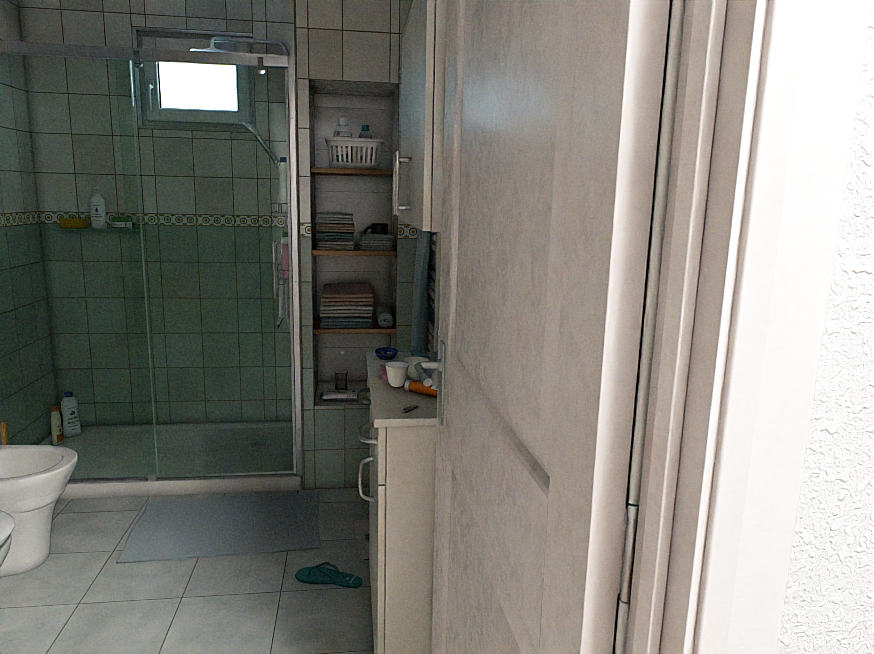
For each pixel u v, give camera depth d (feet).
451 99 4.105
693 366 1.666
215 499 9.698
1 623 6.879
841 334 1.592
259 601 7.354
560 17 2.244
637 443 1.953
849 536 1.718
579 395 2.080
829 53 1.398
